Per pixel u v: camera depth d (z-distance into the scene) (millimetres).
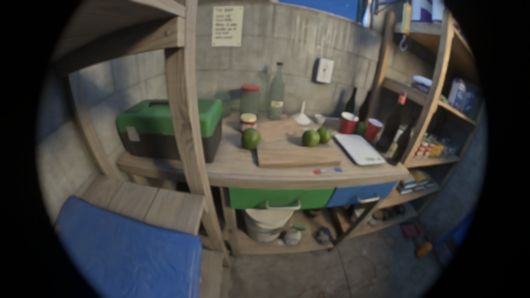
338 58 723
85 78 242
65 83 170
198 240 229
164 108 438
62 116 181
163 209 292
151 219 262
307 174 472
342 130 724
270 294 692
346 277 755
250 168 478
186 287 155
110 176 347
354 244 993
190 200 329
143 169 420
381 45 658
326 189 485
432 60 646
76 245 121
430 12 342
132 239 192
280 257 940
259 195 484
